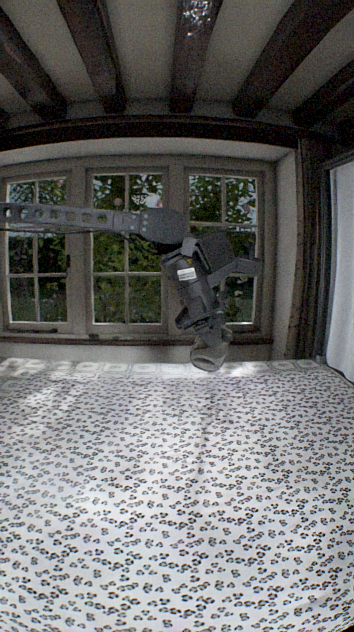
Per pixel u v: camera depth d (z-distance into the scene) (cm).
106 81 104.9
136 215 51.4
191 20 62.5
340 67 83.2
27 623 13.9
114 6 59.8
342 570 24.2
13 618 13.8
